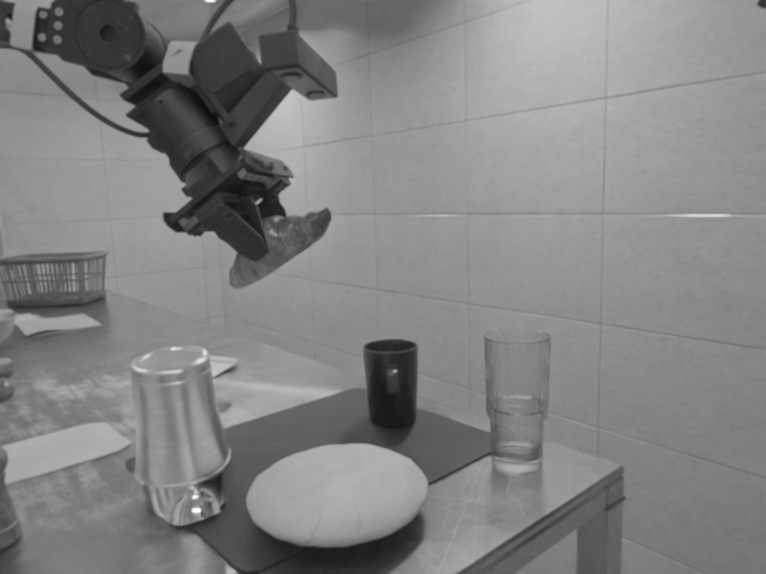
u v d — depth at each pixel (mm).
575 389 1580
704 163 1262
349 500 538
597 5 1399
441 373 1973
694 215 1292
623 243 1425
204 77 487
